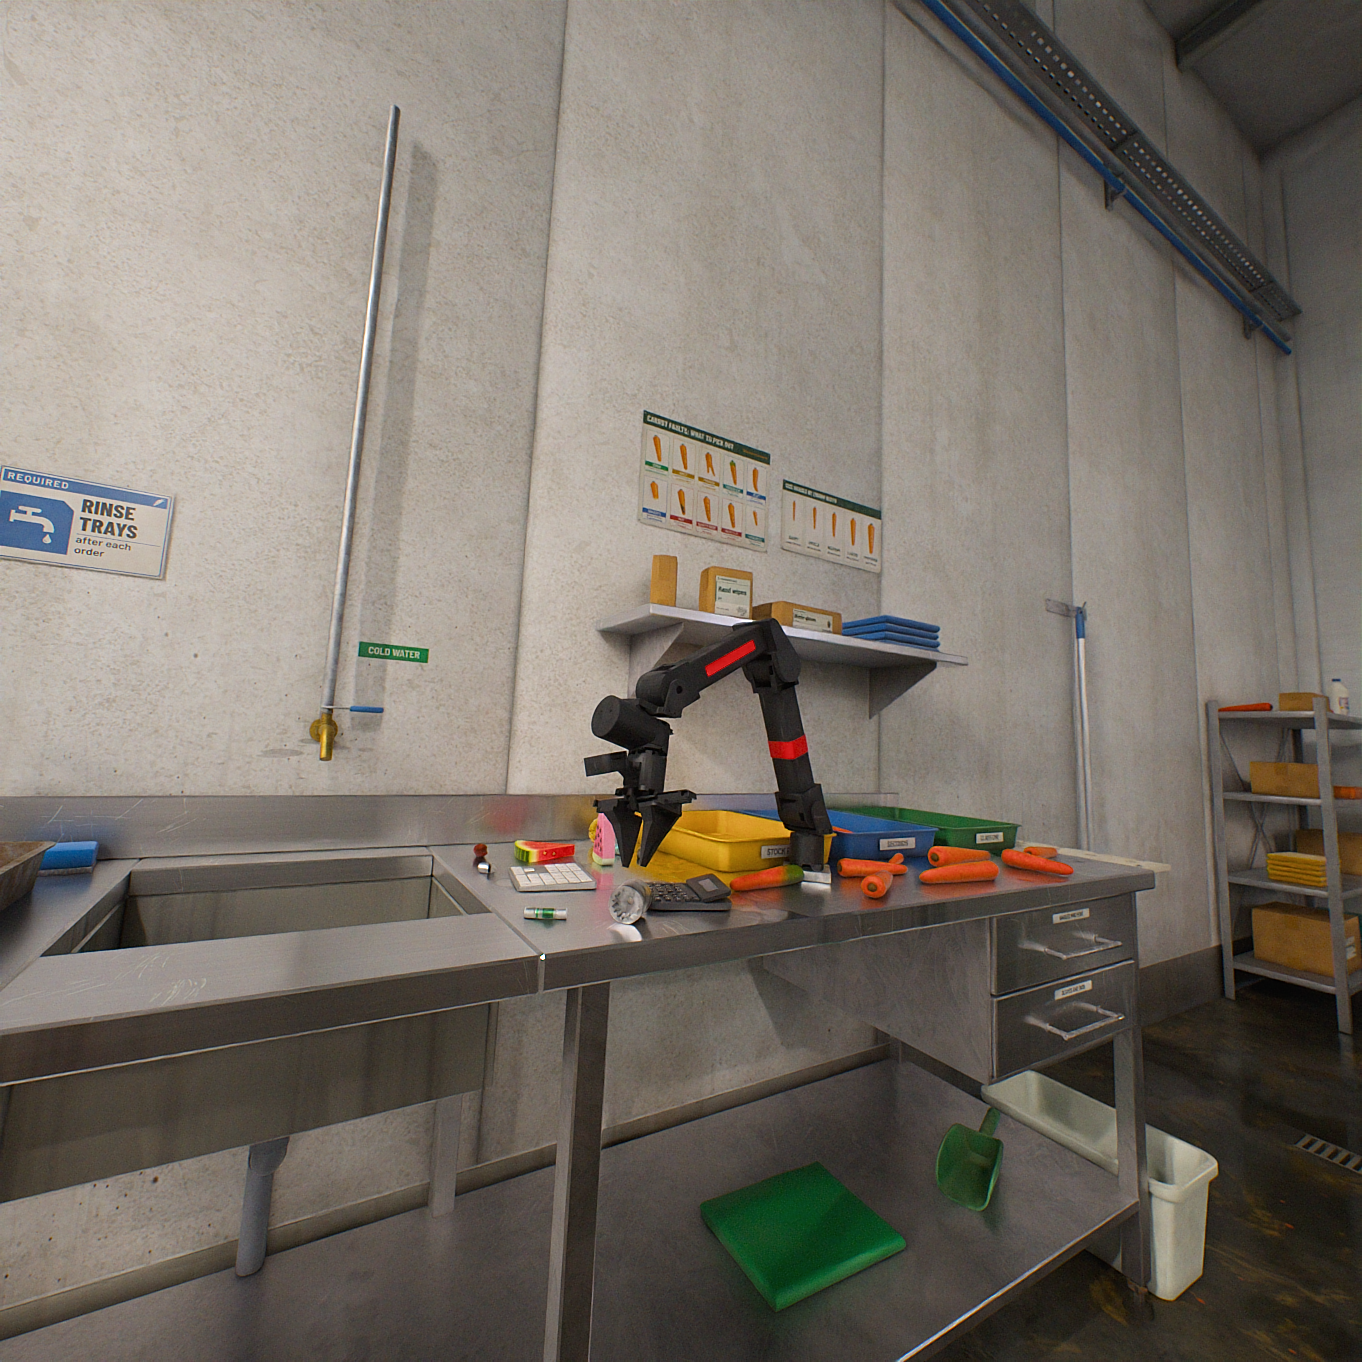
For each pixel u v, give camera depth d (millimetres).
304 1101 690
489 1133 1287
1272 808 3591
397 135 1321
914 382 2210
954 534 2258
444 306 1377
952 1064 1117
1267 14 3618
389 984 593
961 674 2213
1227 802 3281
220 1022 526
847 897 992
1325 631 3913
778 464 1847
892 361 2157
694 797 831
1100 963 1254
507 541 1407
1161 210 3258
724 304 1790
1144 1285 1275
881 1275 1073
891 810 1910
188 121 1160
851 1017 1819
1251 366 4008
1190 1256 1351
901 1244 1119
